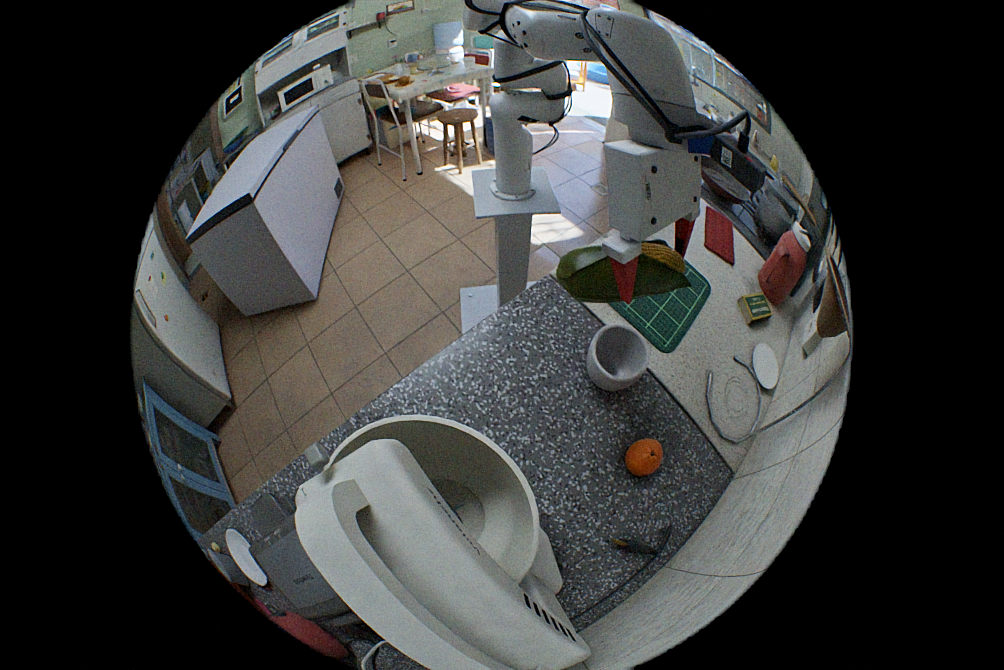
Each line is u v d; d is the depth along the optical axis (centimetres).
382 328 154.6
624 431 46.4
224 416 131.8
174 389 83.4
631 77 13.7
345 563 10.1
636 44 10.8
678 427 45.8
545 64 46.9
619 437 46.0
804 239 35.4
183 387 90.3
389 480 17.1
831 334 16.7
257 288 139.6
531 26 15.1
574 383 50.4
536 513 25.9
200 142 217.1
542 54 18.6
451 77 150.6
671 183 20.6
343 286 167.6
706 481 40.7
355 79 156.6
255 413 134.0
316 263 161.9
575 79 292.8
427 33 174.3
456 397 50.0
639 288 29.5
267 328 157.6
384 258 174.7
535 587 25.8
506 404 49.3
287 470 43.8
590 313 56.9
